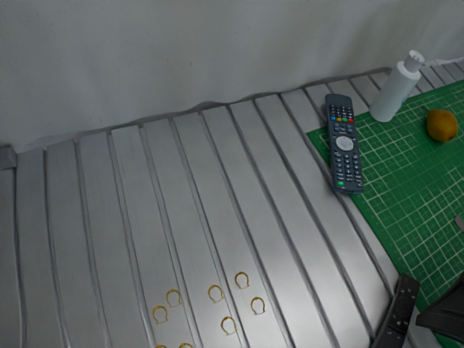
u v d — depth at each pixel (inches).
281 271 16.00
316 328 14.57
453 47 26.20
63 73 15.70
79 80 16.43
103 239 16.30
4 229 16.04
